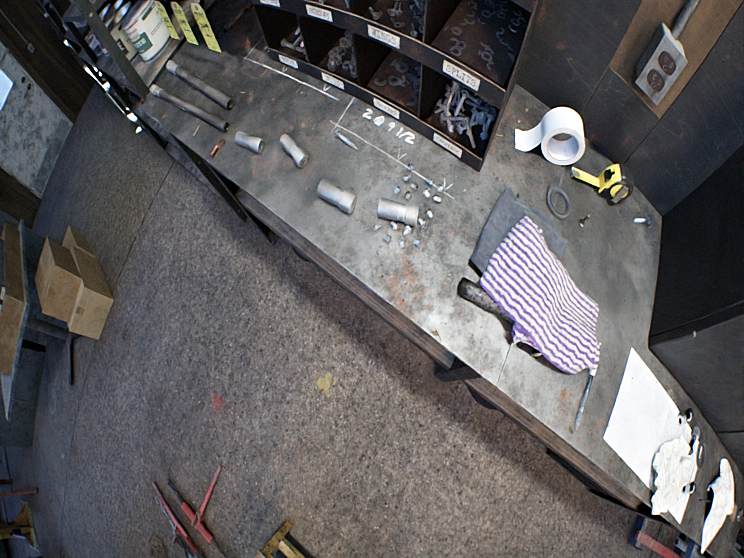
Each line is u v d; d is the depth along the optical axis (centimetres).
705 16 15.1
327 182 49.4
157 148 177.4
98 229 168.8
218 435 135.4
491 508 122.9
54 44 130.2
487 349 45.2
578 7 34.0
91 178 182.5
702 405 36.7
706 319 27.5
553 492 121.6
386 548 121.9
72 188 185.1
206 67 62.4
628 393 41.7
